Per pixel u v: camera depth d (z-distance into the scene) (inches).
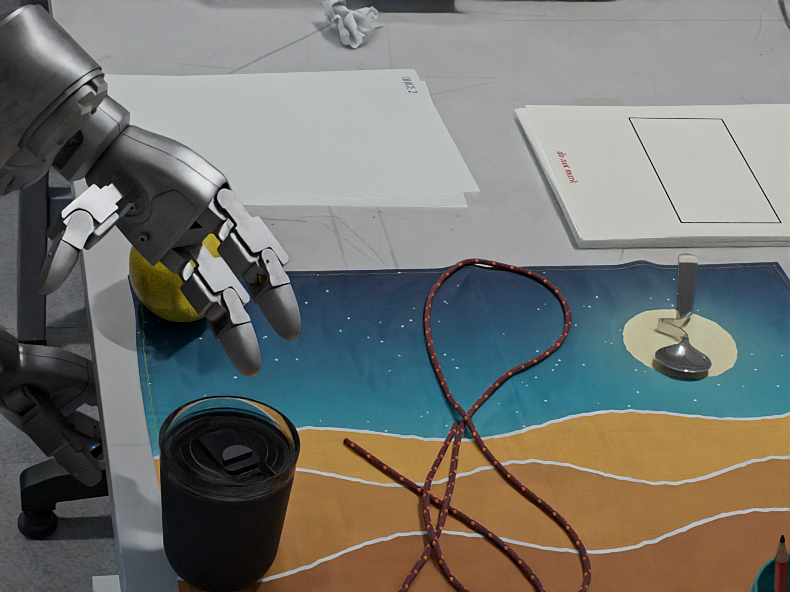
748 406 59.86
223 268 52.48
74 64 44.03
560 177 68.18
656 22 79.68
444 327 61.34
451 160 69.18
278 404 57.40
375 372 59.13
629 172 68.96
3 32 43.61
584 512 55.11
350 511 54.05
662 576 53.37
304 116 70.45
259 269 50.44
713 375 60.92
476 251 65.00
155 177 50.30
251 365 51.86
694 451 57.83
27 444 110.17
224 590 50.49
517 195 68.05
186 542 49.55
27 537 104.24
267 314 50.47
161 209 50.84
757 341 62.63
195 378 57.93
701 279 65.09
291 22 76.21
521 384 59.33
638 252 66.05
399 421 57.40
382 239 64.95
